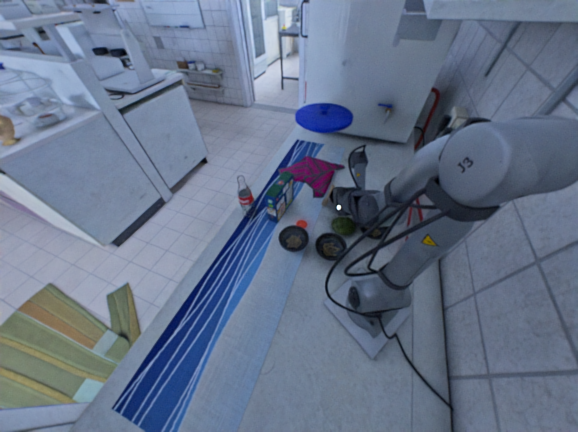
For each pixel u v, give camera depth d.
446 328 0.501
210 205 2.020
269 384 0.443
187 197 2.101
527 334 0.311
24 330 1.333
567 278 0.280
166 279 1.541
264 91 3.897
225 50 2.932
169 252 1.690
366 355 0.471
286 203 0.731
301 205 0.774
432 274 0.591
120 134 1.506
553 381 0.263
